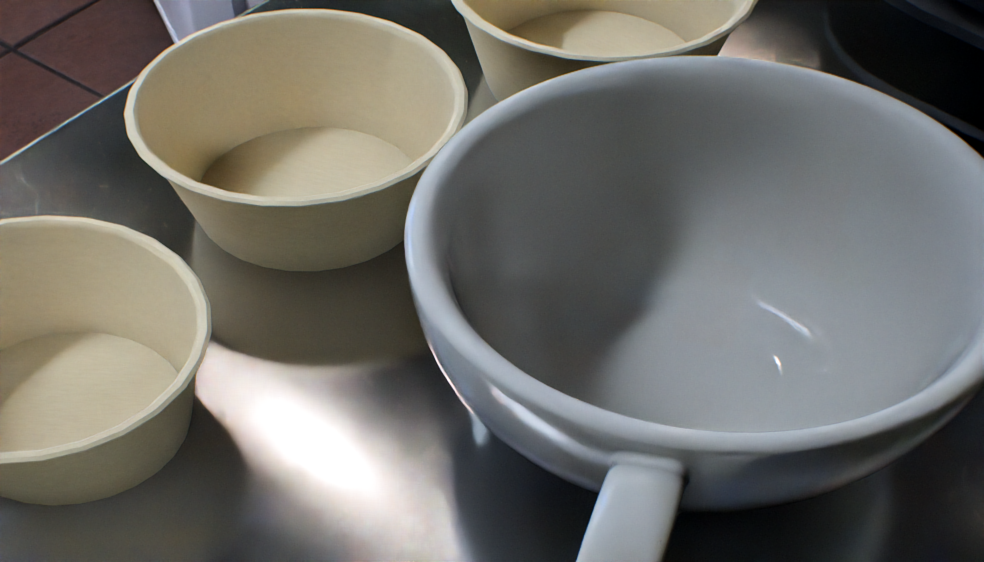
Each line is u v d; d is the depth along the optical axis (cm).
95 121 36.4
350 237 32.5
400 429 31.7
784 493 26.3
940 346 28.4
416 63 33.1
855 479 26.8
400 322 33.2
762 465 24.8
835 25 38.0
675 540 30.3
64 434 31.5
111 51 161.1
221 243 33.8
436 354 27.0
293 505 30.8
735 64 28.8
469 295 29.2
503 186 29.2
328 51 34.0
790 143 29.9
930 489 30.8
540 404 24.8
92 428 31.5
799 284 31.7
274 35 33.6
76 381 32.2
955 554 30.0
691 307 32.2
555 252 31.4
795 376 31.3
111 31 162.7
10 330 32.4
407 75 33.6
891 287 30.3
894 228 29.8
